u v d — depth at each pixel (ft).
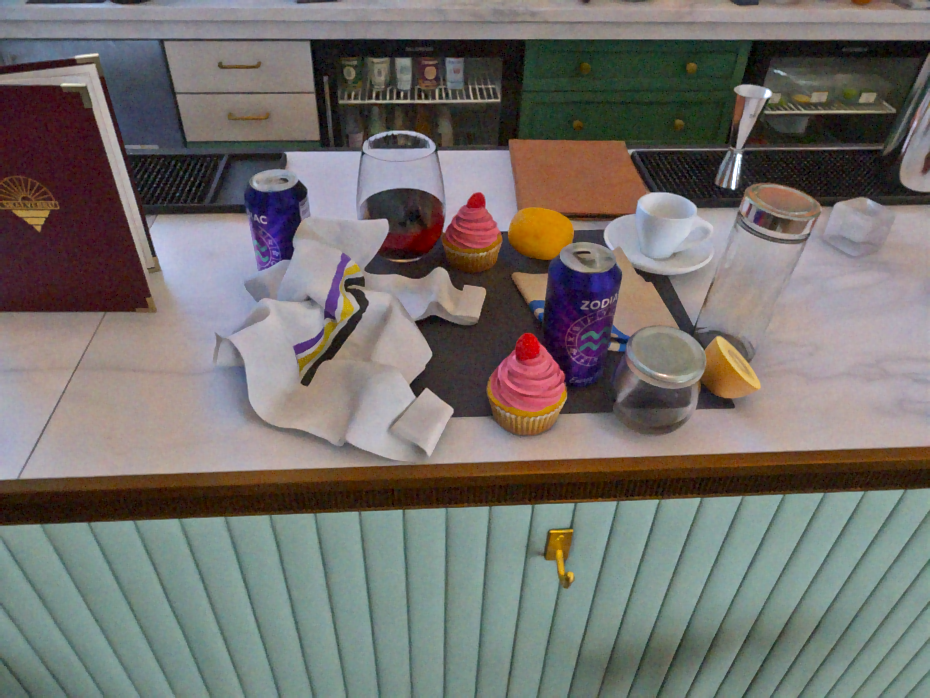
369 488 1.819
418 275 2.496
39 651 2.618
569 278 1.836
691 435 1.940
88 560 2.285
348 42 6.660
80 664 2.709
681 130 7.447
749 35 6.791
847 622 2.878
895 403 2.055
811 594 2.720
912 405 2.050
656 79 7.063
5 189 2.026
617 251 2.499
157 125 7.113
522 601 2.625
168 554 2.291
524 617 2.689
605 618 2.726
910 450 1.911
